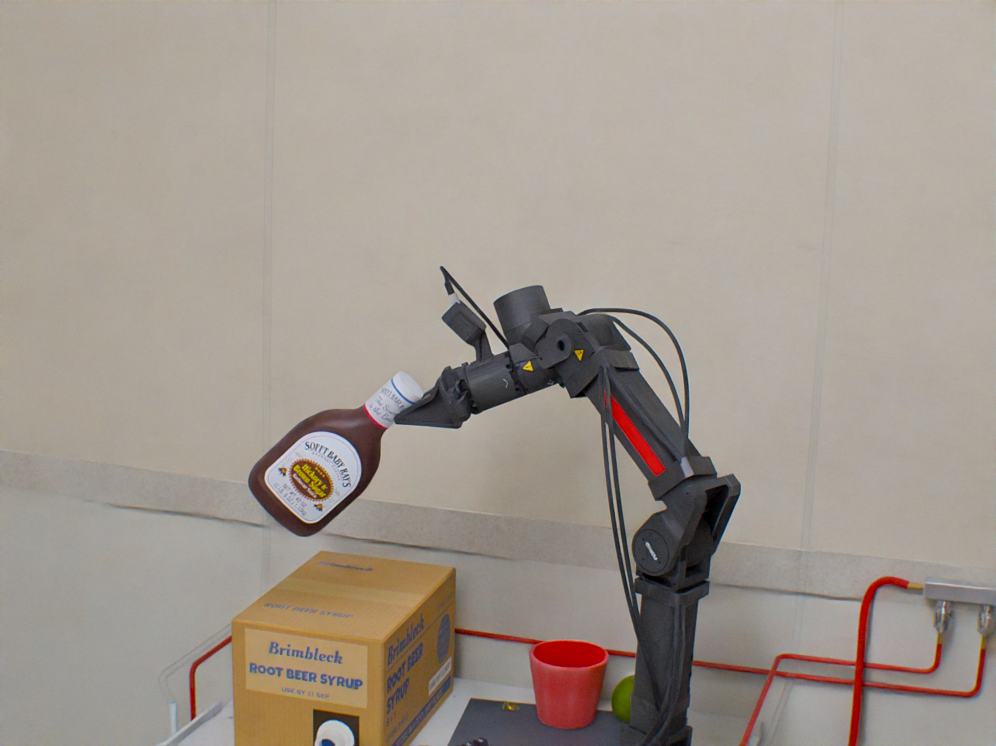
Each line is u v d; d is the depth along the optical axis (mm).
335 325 2288
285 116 2256
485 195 2188
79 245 2393
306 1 2216
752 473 2143
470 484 2268
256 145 2277
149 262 2361
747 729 1900
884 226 2034
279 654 1967
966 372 2034
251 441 2361
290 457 1900
